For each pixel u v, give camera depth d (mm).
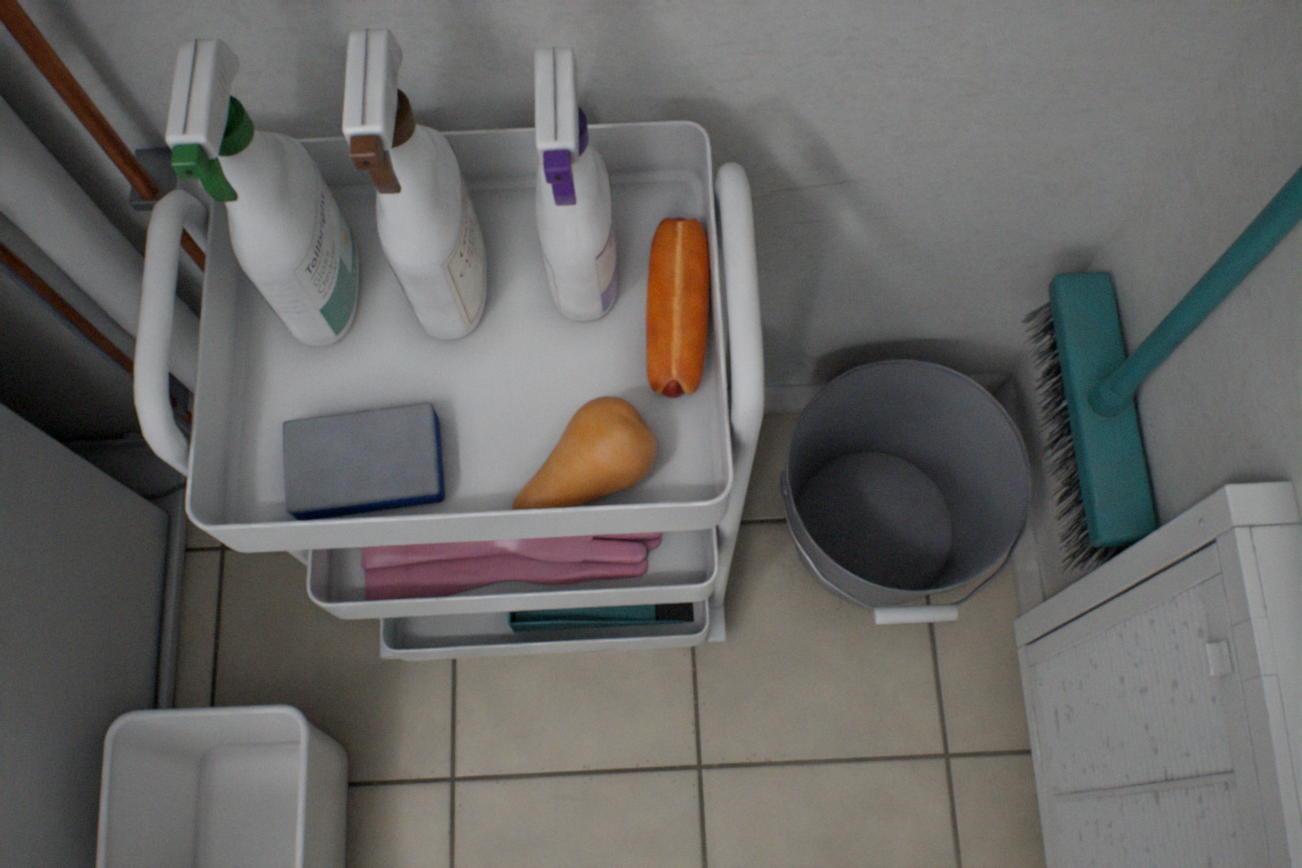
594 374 912
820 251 1190
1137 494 1093
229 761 1479
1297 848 780
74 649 1288
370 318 930
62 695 1255
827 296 1291
